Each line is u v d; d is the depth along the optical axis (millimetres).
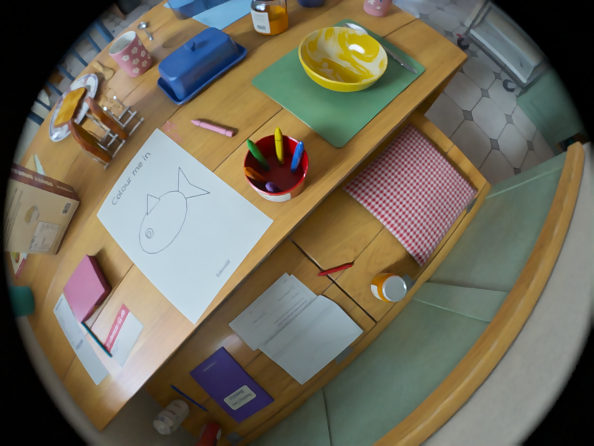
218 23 456
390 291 580
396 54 441
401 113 431
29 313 375
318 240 699
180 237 411
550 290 265
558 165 374
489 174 1193
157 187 419
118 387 382
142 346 392
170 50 453
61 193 356
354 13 461
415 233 665
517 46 1084
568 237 281
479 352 287
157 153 426
